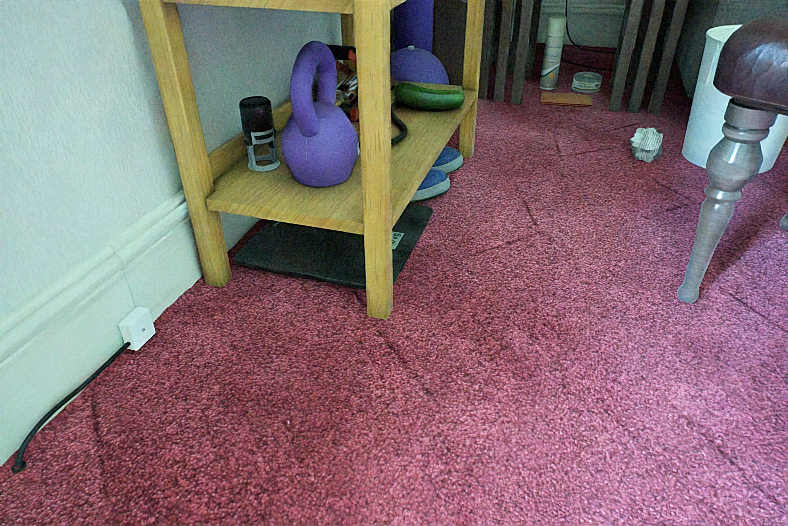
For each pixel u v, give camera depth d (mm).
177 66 793
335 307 946
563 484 668
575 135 1564
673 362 833
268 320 920
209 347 868
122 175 822
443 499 653
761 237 1116
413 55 1477
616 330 892
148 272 878
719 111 1299
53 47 686
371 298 901
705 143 1354
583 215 1195
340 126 891
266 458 701
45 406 736
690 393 783
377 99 721
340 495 658
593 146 1499
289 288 991
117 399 784
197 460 700
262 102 933
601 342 869
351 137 908
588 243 1104
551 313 928
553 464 690
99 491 667
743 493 658
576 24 2320
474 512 639
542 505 646
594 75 1883
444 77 1507
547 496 655
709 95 1309
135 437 730
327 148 882
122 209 833
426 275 1020
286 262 1015
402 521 631
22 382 697
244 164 1009
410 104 1215
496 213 1206
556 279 1006
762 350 853
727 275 1012
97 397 787
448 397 780
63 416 756
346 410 762
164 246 903
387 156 776
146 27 768
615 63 1887
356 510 642
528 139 1544
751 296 961
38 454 711
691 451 705
